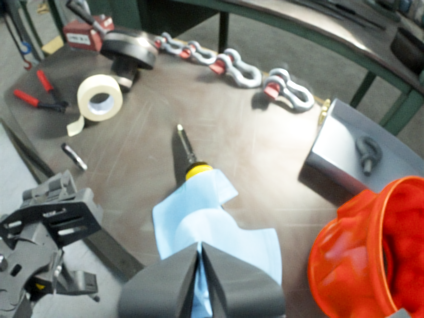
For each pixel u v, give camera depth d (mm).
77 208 193
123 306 57
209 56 525
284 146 385
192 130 405
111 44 373
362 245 166
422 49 322
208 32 2064
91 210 199
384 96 1606
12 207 353
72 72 527
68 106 427
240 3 448
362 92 968
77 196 200
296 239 298
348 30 386
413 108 353
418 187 185
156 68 511
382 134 368
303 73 1703
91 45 537
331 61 1839
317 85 1623
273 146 385
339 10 463
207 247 117
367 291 144
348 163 361
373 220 162
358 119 391
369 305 141
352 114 394
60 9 582
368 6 563
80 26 509
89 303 274
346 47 387
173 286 67
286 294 258
